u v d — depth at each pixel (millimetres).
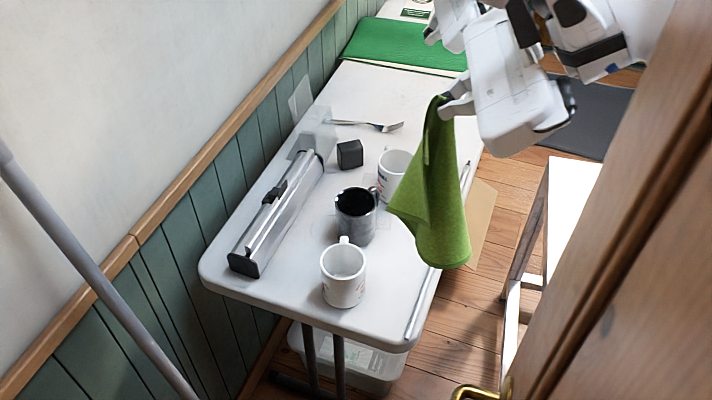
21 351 743
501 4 471
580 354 368
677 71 293
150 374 1063
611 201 368
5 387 712
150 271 969
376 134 1335
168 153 941
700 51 264
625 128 381
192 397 974
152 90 856
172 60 884
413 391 1648
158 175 931
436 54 1571
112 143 803
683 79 279
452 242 724
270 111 1258
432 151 683
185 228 1042
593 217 413
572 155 2383
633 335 273
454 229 714
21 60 624
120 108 799
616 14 490
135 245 894
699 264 216
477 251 1816
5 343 713
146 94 845
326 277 937
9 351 723
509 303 1701
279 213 1075
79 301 802
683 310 221
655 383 230
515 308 1689
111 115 785
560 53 519
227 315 1334
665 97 303
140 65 815
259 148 1255
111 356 926
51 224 663
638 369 254
